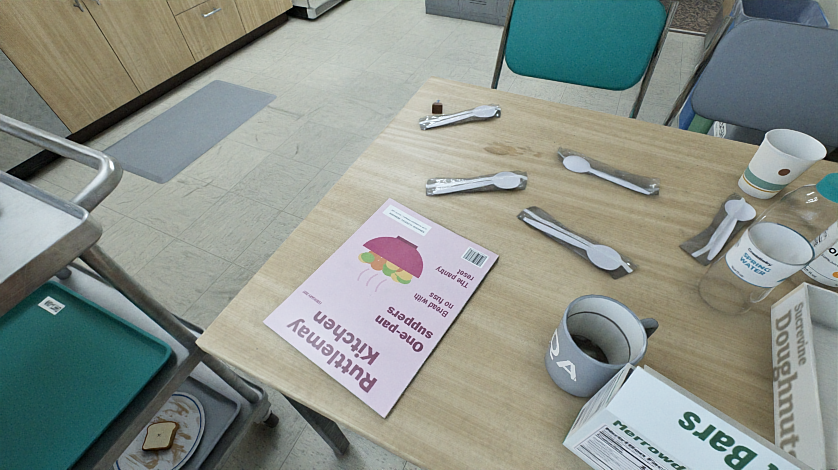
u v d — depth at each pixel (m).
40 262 0.426
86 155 0.522
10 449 0.600
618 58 1.083
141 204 1.707
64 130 1.839
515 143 0.746
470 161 0.713
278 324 0.500
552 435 0.414
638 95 1.134
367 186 0.674
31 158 1.826
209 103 2.222
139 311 0.759
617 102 2.168
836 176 0.372
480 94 0.864
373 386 0.446
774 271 0.427
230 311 0.519
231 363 0.478
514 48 1.165
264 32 2.840
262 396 0.968
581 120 0.791
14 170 1.784
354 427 0.423
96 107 1.944
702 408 0.266
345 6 3.170
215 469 0.860
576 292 0.528
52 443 0.605
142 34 2.030
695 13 2.948
